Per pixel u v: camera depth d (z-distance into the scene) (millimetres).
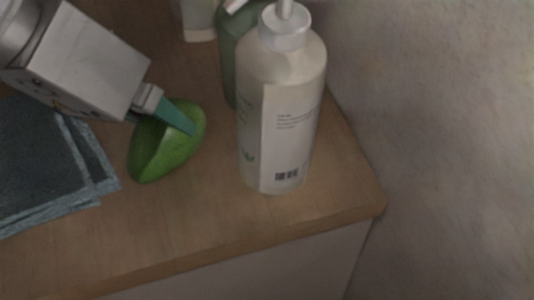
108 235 446
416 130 404
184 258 441
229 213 463
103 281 426
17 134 488
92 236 445
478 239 360
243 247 461
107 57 377
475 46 315
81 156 480
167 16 616
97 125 516
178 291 509
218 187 479
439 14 342
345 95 523
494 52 300
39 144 483
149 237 446
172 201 468
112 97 383
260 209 467
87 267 429
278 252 514
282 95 366
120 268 429
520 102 290
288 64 360
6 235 436
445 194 386
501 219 330
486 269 360
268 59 361
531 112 284
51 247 438
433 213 409
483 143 329
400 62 403
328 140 516
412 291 482
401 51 398
